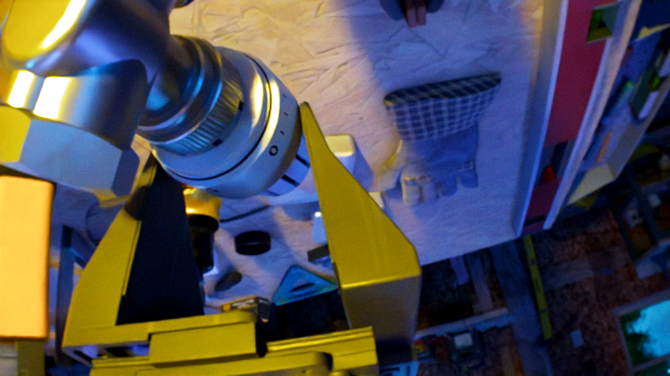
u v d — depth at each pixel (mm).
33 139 67
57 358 453
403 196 592
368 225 112
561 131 468
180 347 99
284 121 136
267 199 517
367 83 392
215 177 131
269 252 756
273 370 92
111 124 80
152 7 83
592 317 2691
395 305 113
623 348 2512
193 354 97
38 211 359
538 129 469
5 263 319
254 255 699
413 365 141
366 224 113
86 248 592
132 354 113
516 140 531
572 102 414
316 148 133
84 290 112
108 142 78
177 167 129
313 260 766
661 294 2565
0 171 347
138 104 87
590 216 2938
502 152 556
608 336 2593
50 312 845
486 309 2519
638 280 2623
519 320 2864
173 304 139
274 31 317
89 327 104
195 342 99
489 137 515
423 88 402
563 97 404
